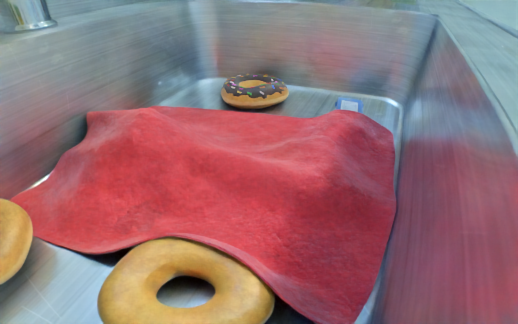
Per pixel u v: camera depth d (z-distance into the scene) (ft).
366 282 0.753
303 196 0.957
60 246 0.835
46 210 0.932
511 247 0.281
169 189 0.957
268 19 1.658
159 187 0.962
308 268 0.793
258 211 0.969
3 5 0.925
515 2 5.072
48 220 0.901
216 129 1.379
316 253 0.835
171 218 0.936
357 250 0.842
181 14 1.610
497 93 0.491
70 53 1.079
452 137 0.623
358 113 1.403
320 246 0.856
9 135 0.937
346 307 0.687
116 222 0.902
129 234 0.874
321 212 0.935
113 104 1.347
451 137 0.630
